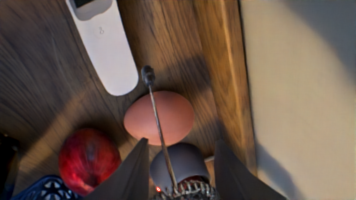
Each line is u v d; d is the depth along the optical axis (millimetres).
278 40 165
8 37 132
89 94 205
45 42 148
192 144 340
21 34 135
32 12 132
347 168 164
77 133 190
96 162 187
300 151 216
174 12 216
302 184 245
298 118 193
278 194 62
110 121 238
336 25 114
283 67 177
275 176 307
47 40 148
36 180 202
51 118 185
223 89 260
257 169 362
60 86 178
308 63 150
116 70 189
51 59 159
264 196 61
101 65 174
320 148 184
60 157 175
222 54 216
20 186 194
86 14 134
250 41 199
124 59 187
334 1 107
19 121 164
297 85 172
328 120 160
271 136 257
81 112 208
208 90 302
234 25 188
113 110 234
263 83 216
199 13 216
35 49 145
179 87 273
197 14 221
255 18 175
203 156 370
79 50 175
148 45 220
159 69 244
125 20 190
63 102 188
